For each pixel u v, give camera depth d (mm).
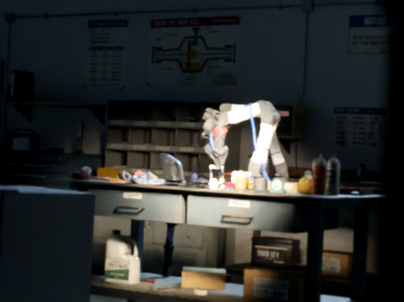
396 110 939
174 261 7379
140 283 5235
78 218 3597
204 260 7245
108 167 8002
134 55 8277
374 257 7118
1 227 3386
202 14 7947
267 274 4707
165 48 8116
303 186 4621
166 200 4853
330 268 6707
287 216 4510
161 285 5197
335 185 4638
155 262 7467
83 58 8555
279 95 7562
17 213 3424
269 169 7030
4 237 3392
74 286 3592
